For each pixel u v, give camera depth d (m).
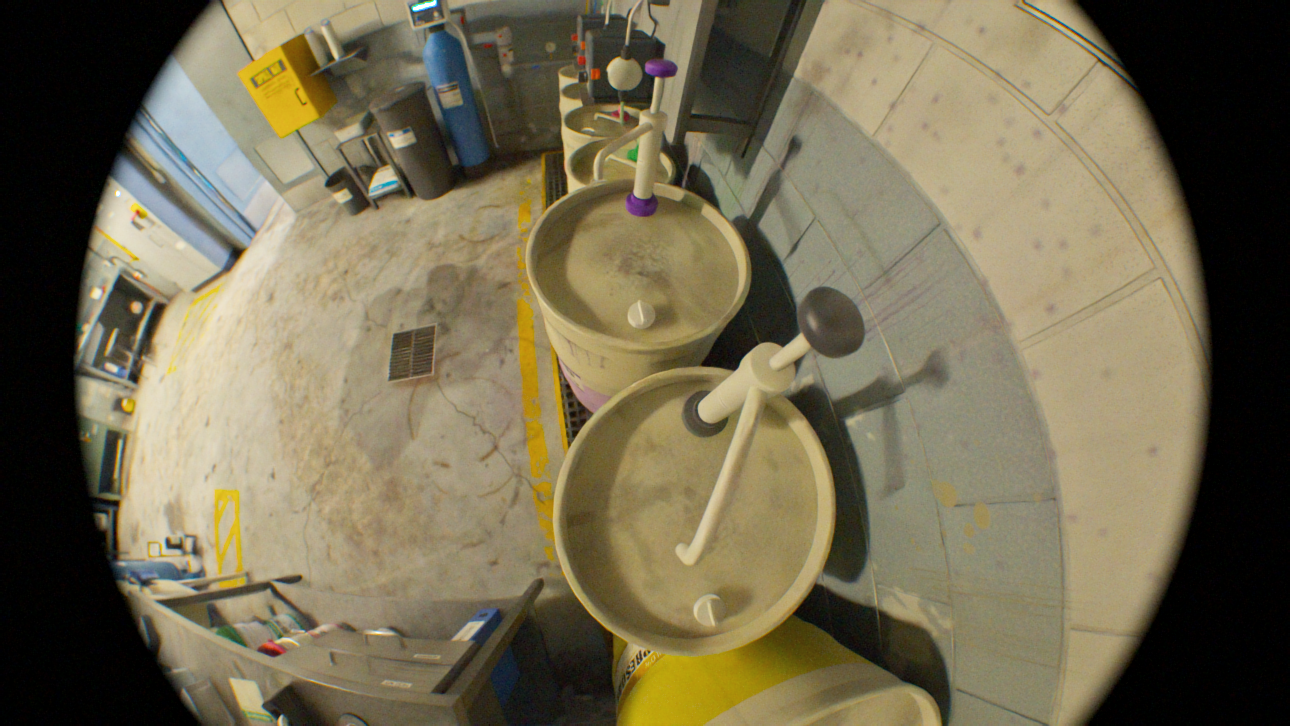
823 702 0.219
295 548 0.854
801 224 0.591
